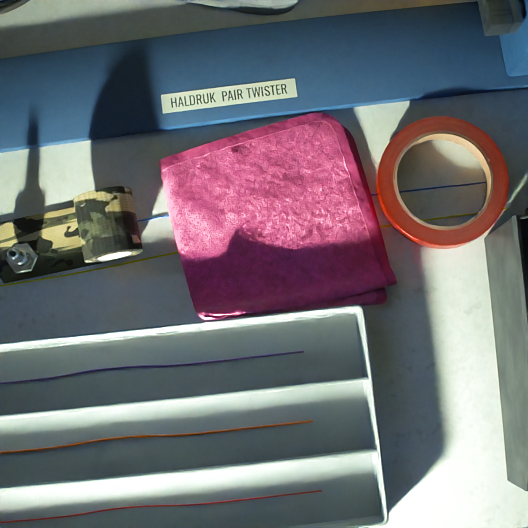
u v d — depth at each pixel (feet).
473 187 2.609
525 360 2.260
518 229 2.260
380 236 2.572
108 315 2.549
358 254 2.552
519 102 2.646
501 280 2.436
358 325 2.533
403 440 2.509
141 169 2.607
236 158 2.586
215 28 2.668
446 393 2.528
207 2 2.662
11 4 2.653
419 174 2.613
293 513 2.466
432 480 2.494
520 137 2.632
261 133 2.599
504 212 2.600
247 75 2.615
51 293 2.556
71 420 2.495
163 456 2.484
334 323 2.539
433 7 2.650
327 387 2.514
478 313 2.559
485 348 2.546
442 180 2.611
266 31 2.634
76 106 2.598
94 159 2.610
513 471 2.427
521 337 2.283
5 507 2.459
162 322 2.547
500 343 2.489
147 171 2.606
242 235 2.553
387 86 2.614
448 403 2.524
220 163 2.583
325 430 2.498
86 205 2.438
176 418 2.499
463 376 2.534
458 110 2.641
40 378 2.506
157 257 2.572
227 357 2.523
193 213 2.557
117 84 2.608
